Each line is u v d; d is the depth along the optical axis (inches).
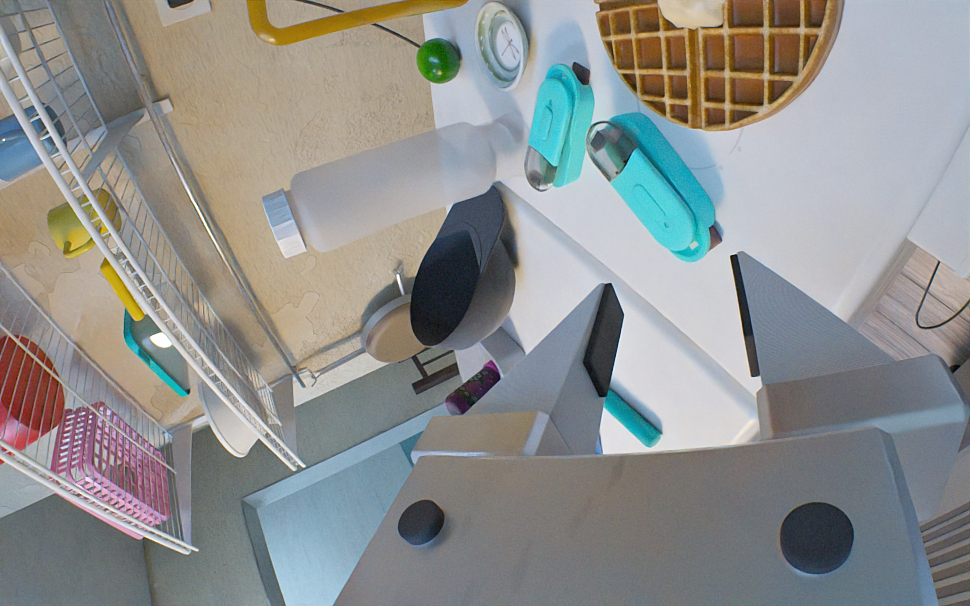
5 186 18.27
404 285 45.16
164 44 20.49
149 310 20.20
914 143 6.06
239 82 24.83
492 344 29.75
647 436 18.15
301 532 117.63
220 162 27.38
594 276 18.41
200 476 81.05
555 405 3.04
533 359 3.74
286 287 37.17
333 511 123.28
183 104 23.46
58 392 22.87
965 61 4.64
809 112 7.77
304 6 24.05
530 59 15.60
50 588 39.60
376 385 99.74
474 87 20.36
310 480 87.22
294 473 83.13
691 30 8.84
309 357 43.75
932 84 5.31
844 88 6.85
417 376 101.49
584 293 19.65
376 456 137.72
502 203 21.70
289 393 42.20
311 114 29.23
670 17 8.54
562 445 2.93
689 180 11.35
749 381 12.61
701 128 10.11
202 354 23.97
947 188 6.16
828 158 7.84
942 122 5.45
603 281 18.02
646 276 15.32
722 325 12.86
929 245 6.89
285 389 42.55
